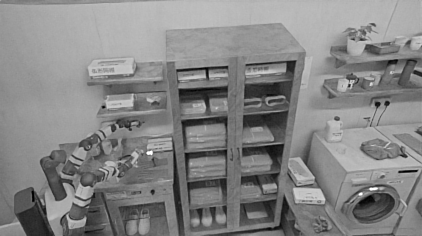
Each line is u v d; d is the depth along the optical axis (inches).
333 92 87.75
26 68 78.90
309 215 86.72
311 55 87.81
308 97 95.73
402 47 85.97
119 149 89.01
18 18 72.40
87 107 87.28
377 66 92.88
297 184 96.67
